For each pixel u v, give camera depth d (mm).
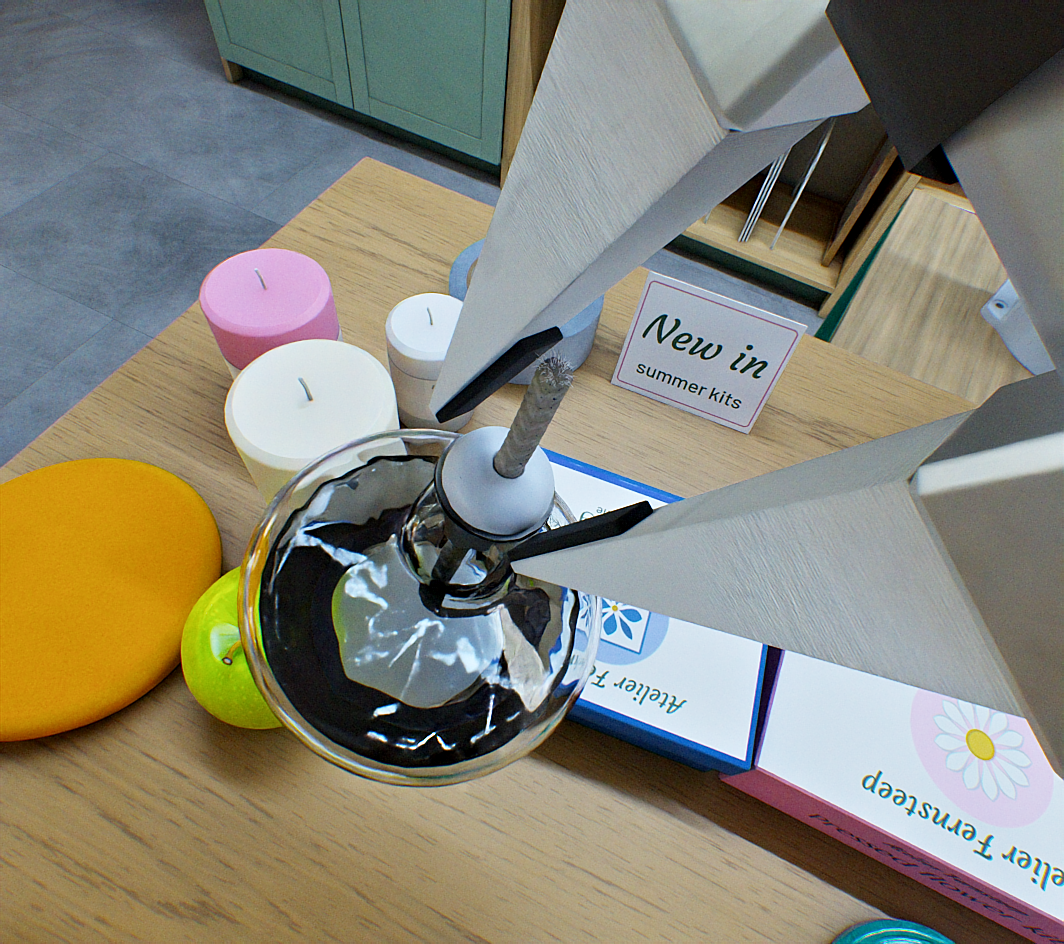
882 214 1473
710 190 59
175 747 305
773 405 469
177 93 1932
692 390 445
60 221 1583
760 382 425
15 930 263
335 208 531
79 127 1789
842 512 52
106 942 264
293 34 1747
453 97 1681
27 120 1778
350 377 266
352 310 471
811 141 1769
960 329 713
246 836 289
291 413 253
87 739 303
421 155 1908
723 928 292
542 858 298
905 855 288
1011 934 305
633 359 445
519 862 297
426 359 355
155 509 343
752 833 315
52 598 311
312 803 299
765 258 1679
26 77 1884
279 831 292
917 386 498
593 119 56
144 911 271
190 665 271
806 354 503
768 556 61
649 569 77
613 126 54
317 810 298
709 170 53
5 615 305
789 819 320
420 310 373
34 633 302
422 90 1705
